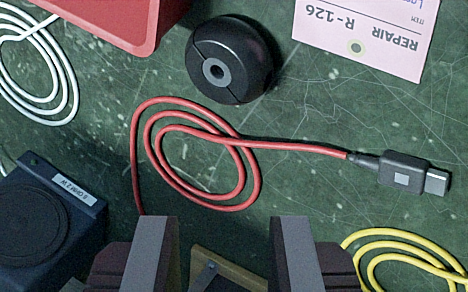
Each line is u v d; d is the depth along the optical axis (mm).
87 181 410
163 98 318
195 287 371
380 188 283
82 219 405
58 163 416
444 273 284
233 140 302
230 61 256
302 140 290
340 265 106
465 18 214
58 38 338
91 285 99
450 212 270
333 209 307
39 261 374
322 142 285
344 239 316
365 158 271
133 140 352
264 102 288
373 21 233
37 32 344
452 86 233
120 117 350
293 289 92
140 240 105
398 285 315
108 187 401
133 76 324
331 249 111
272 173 314
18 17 345
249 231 352
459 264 283
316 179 301
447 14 217
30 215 394
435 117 246
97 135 373
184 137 332
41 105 386
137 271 96
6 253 372
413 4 221
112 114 353
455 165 254
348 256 108
